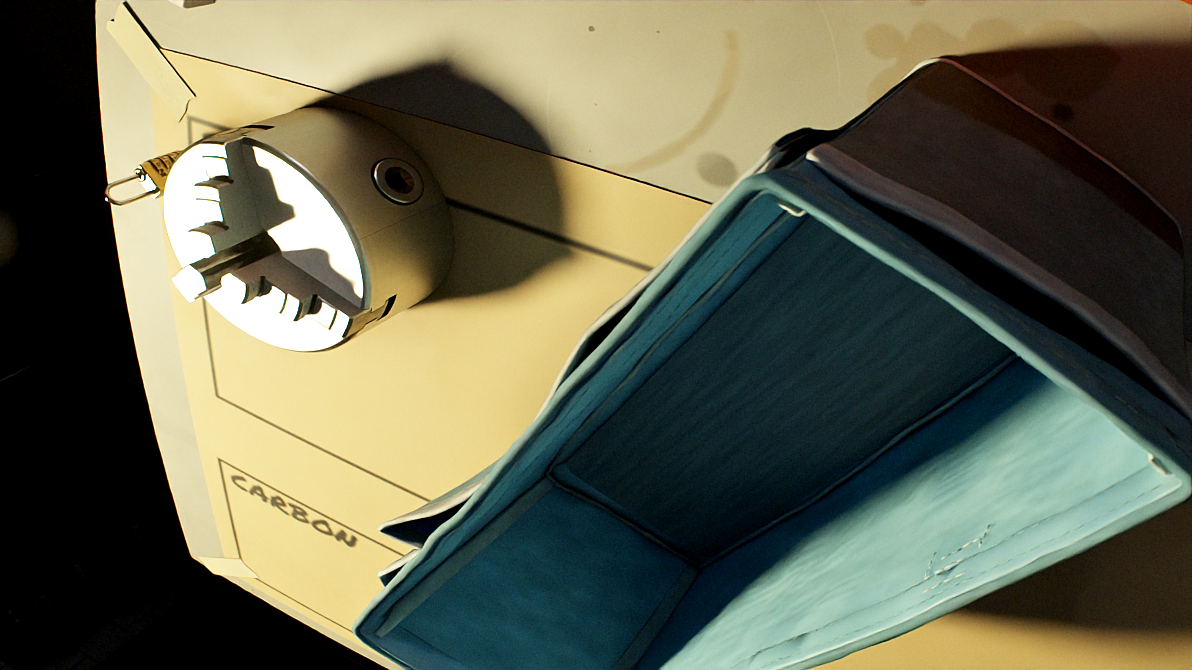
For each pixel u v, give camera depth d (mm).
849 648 213
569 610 393
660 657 361
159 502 2938
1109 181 244
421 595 365
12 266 1920
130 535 2788
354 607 669
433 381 464
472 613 371
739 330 353
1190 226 254
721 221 162
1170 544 315
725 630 318
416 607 360
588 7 311
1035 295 182
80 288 2153
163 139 462
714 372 371
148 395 636
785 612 279
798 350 346
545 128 349
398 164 372
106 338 2384
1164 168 249
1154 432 148
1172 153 245
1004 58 256
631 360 277
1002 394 288
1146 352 167
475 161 372
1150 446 147
